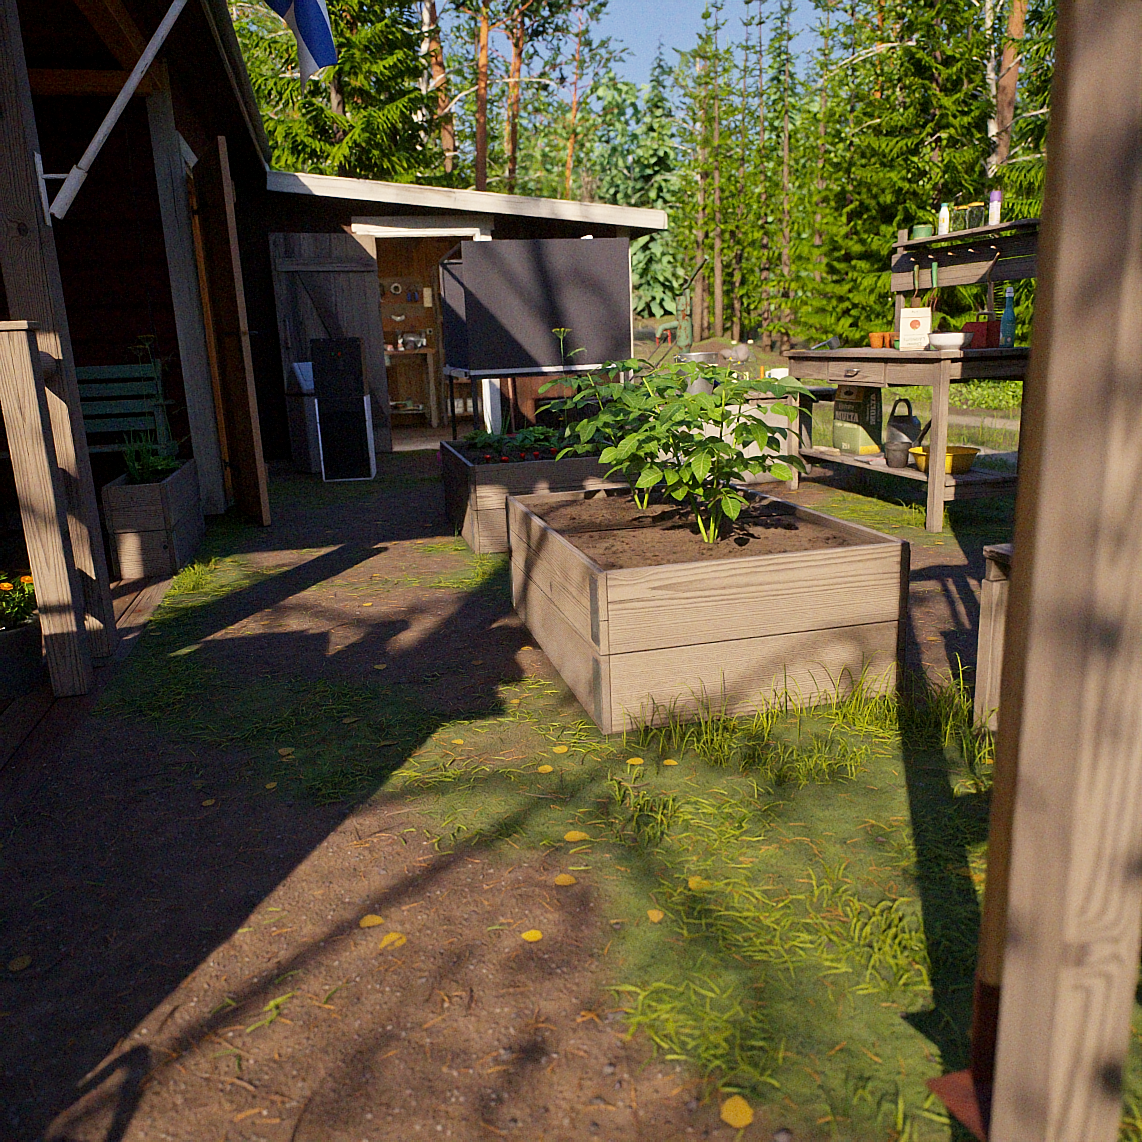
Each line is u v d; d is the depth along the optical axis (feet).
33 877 5.832
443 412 37.375
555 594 8.810
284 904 5.415
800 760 6.969
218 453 18.933
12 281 8.789
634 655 7.453
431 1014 4.505
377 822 6.326
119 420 17.297
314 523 17.348
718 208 95.645
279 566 14.022
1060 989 2.433
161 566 13.682
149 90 15.829
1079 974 2.417
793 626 7.736
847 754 6.836
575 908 5.298
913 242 16.229
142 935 5.189
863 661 7.784
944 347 13.988
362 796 6.664
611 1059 4.172
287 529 16.898
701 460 7.392
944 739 7.177
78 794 6.943
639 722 7.593
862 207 61.490
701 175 106.212
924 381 14.249
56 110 16.704
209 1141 3.816
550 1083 4.052
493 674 9.058
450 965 4.829
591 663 7.689
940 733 7.301
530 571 9.936
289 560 14.409
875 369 15.493
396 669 9.340
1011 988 2.622
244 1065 4.214
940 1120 3.783
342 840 6.103
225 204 15.841
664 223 28.291
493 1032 4.371
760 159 97.777
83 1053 4.333
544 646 9.578
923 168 49.692
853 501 17.249
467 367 20.470
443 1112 3.906
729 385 8.037
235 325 16.637
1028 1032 2.569
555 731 7.671
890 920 5.051
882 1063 4.079
